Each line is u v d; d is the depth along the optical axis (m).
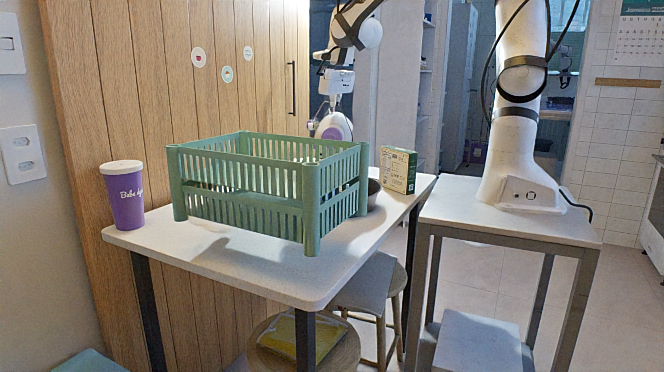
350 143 0.752
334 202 0.659
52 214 0.862
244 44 1.269
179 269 1.156
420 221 0.888
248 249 0.787
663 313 1.782
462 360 1.076
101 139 0.876
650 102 2.246
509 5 0.838
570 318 0.811
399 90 2.551
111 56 0.866
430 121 2.920
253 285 0.663
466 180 1.183
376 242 0.834
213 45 1.146
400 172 1.147
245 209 0.654
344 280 0.695
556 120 4.489
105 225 0.916
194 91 1.108
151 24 0.947
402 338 1.536
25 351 0.842
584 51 2.344
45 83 0.808
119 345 0.996
